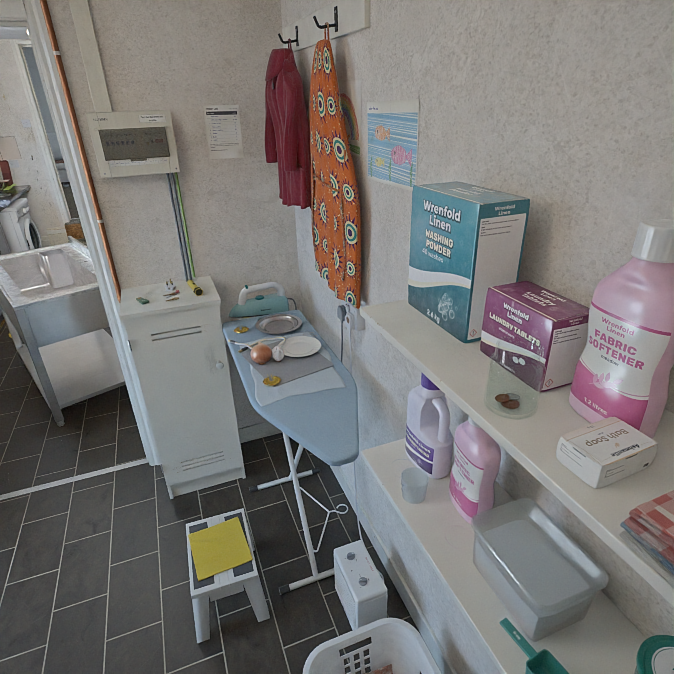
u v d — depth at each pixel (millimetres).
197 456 2257
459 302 835
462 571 885
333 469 2445
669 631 726
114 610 1825
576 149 719
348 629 1732
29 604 1858
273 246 2286
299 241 2276
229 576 1677
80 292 2658
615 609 811
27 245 5061
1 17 1596
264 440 2712
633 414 576
